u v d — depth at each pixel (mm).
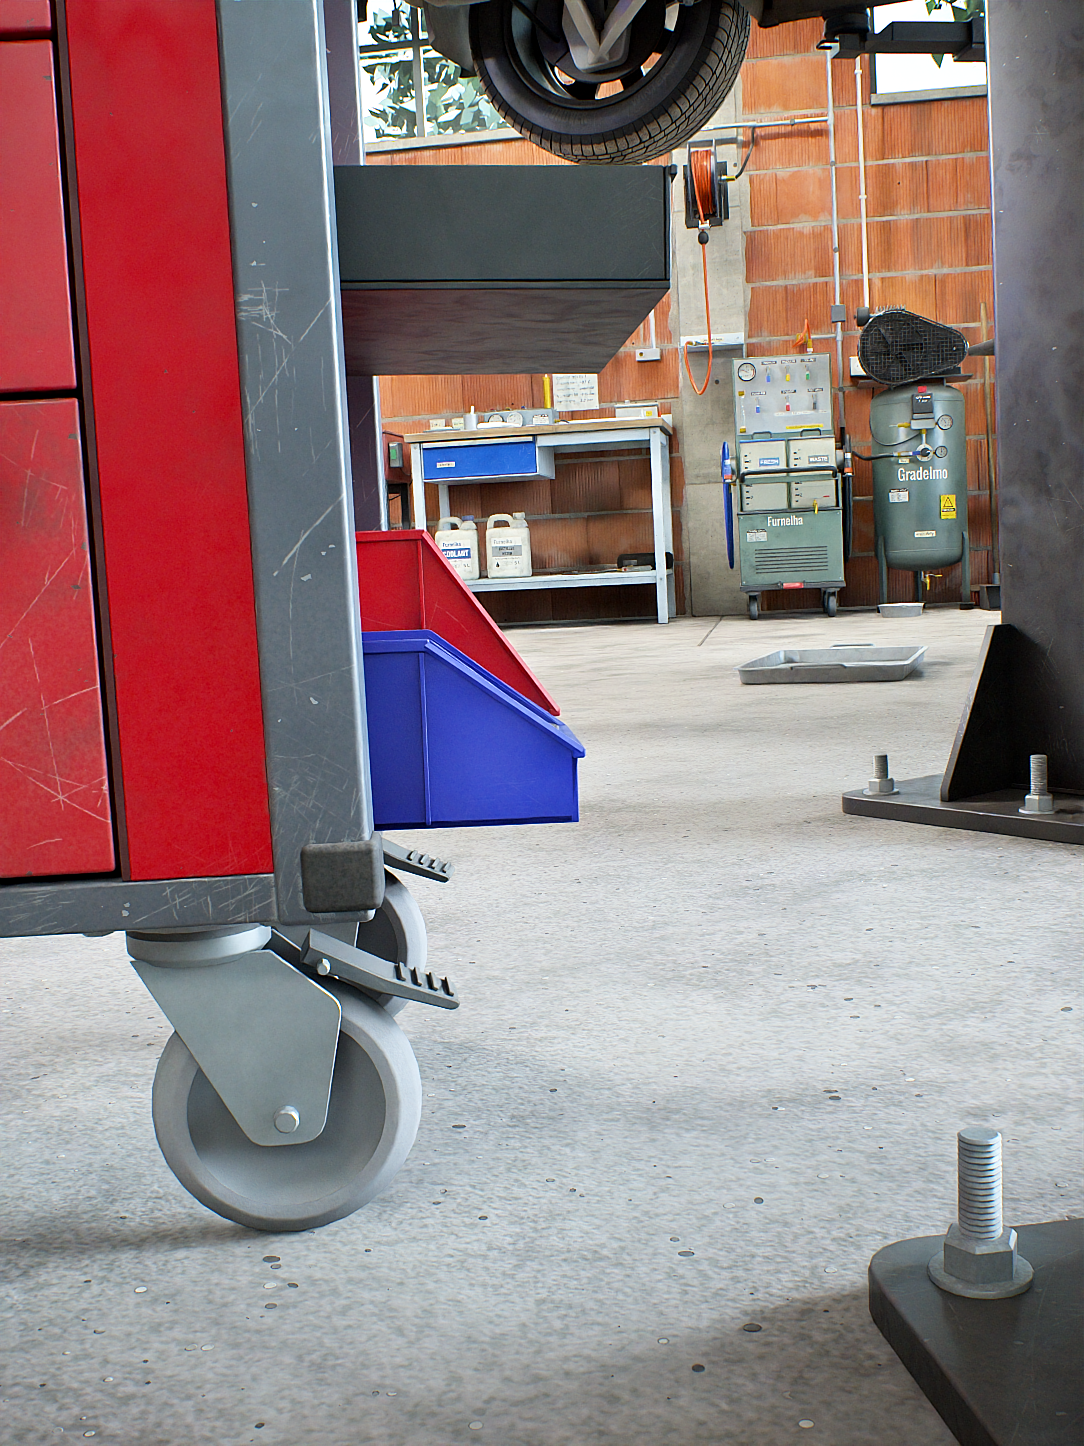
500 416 7007
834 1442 546
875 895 1393
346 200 695
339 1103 739
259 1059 718
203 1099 731
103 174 626
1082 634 1706
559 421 7025
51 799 651
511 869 1598
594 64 4215
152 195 628
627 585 7271
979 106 6775
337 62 1024
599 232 702
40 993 1208
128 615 646
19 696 646
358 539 863
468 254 700
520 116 4298
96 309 632
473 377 7277
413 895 1497
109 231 629
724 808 1900
